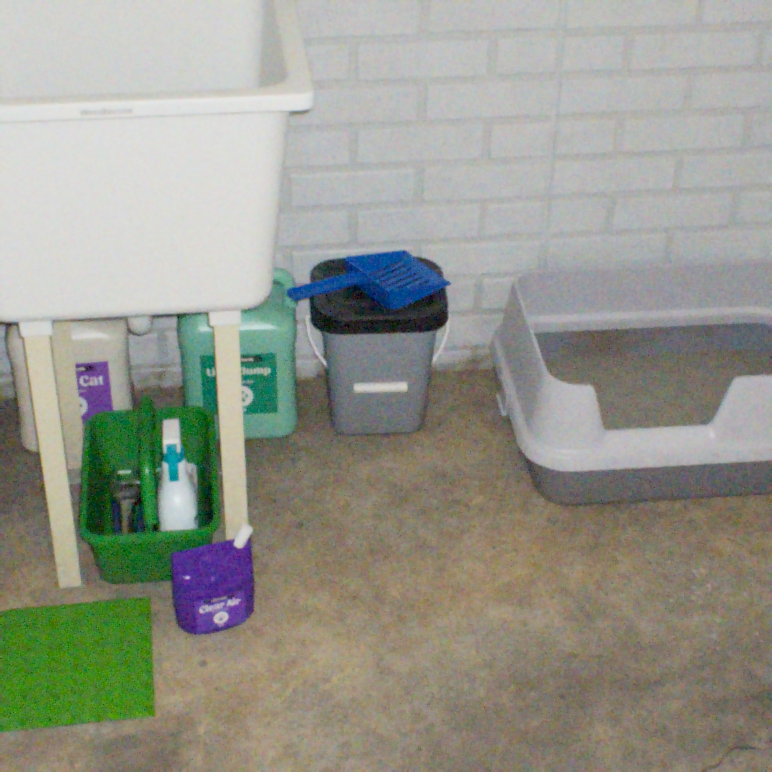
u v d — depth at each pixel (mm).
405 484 2623
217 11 2283
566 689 2241
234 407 2246
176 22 2283
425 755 2136
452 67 2548
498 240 2753
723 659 2295
